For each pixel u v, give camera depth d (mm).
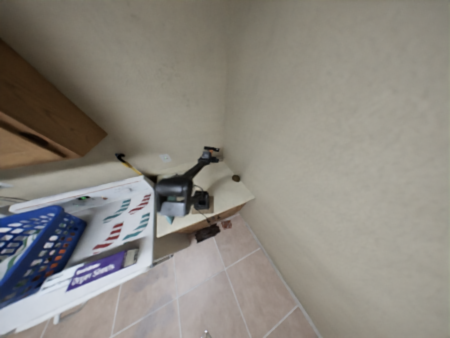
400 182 200
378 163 215
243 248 1122
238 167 861
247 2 321
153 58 413
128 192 730
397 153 191
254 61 375
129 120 548
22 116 262
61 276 404
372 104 195
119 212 673
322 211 361
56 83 375
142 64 415
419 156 174
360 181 248
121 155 674
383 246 256
